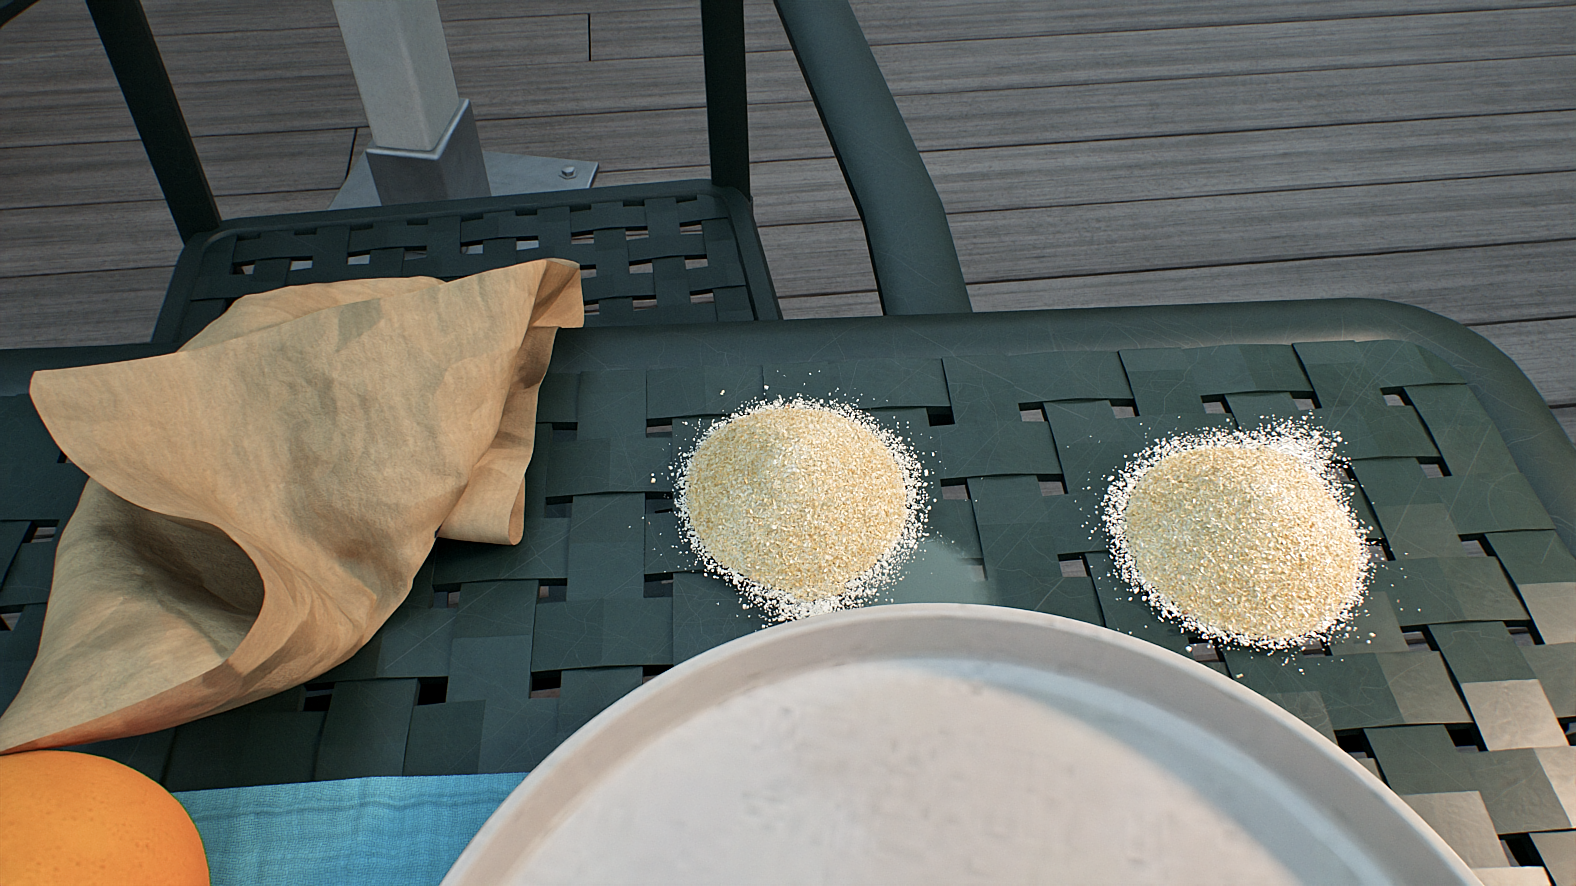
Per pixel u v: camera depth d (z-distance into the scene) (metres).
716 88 0.947
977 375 0.447
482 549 0.394
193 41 1.926
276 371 0.374
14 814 0.255
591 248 0.958
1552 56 1.935
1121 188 1.701
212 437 0.369
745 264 0.941
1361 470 0.420
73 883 0.252
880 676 0.351
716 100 0.953
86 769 0.274
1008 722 0.342
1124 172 1.725
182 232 0.960
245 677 0.304
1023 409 0.443
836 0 0.729
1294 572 0.373
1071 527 0.403
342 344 0.375
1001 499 0.410
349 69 1.879
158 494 0.331
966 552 0.396
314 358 0.373
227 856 0.323
